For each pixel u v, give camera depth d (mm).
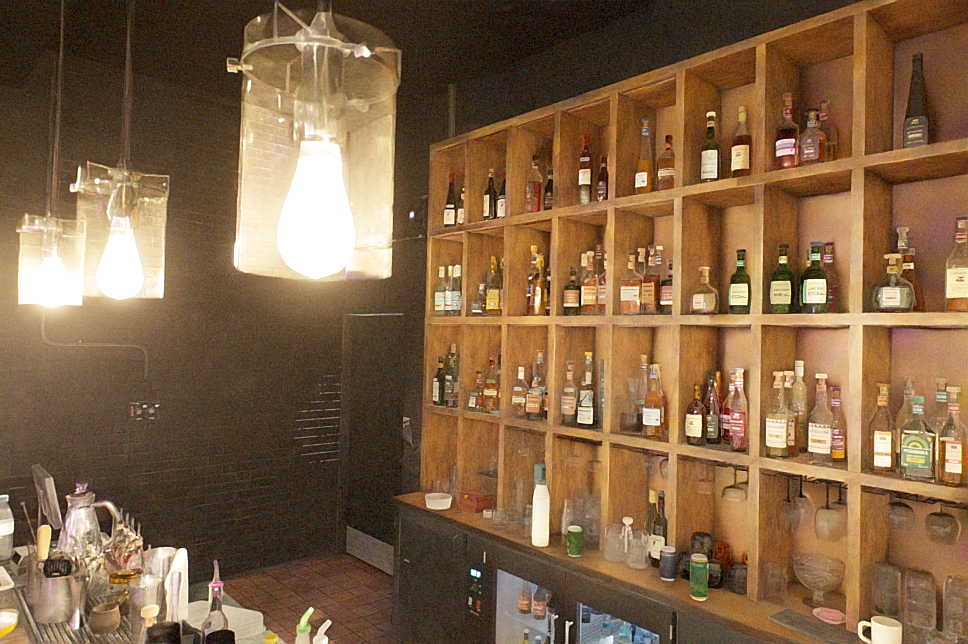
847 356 2480
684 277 2677
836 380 2506
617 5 3271
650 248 2825
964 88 2236
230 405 4732
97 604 1789
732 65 2628
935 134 2294
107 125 4185
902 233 2303
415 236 4364
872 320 2124
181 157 4497
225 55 3990
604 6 3284
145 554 1721
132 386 4284
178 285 4483
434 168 3939
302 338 5126
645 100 3034
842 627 2173
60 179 4005
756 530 2385
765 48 2427
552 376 3155
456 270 3793
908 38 2359
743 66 2634
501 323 3433
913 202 2337
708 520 2819
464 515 3415
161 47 3901
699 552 2529
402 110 4864
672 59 3151
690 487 2712
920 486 2006
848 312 2483
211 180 4638
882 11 2175
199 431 4580
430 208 3937
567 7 3303
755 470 2396
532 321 3264
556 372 3161
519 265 3473
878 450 2117
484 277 3762
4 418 3814
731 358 2825
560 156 3182
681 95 2684
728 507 2810
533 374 3320
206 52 3955
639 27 3301
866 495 2178
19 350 3863
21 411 3870
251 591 4530
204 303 4604
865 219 2174
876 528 2253
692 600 2367
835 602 2385
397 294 4823
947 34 2279
